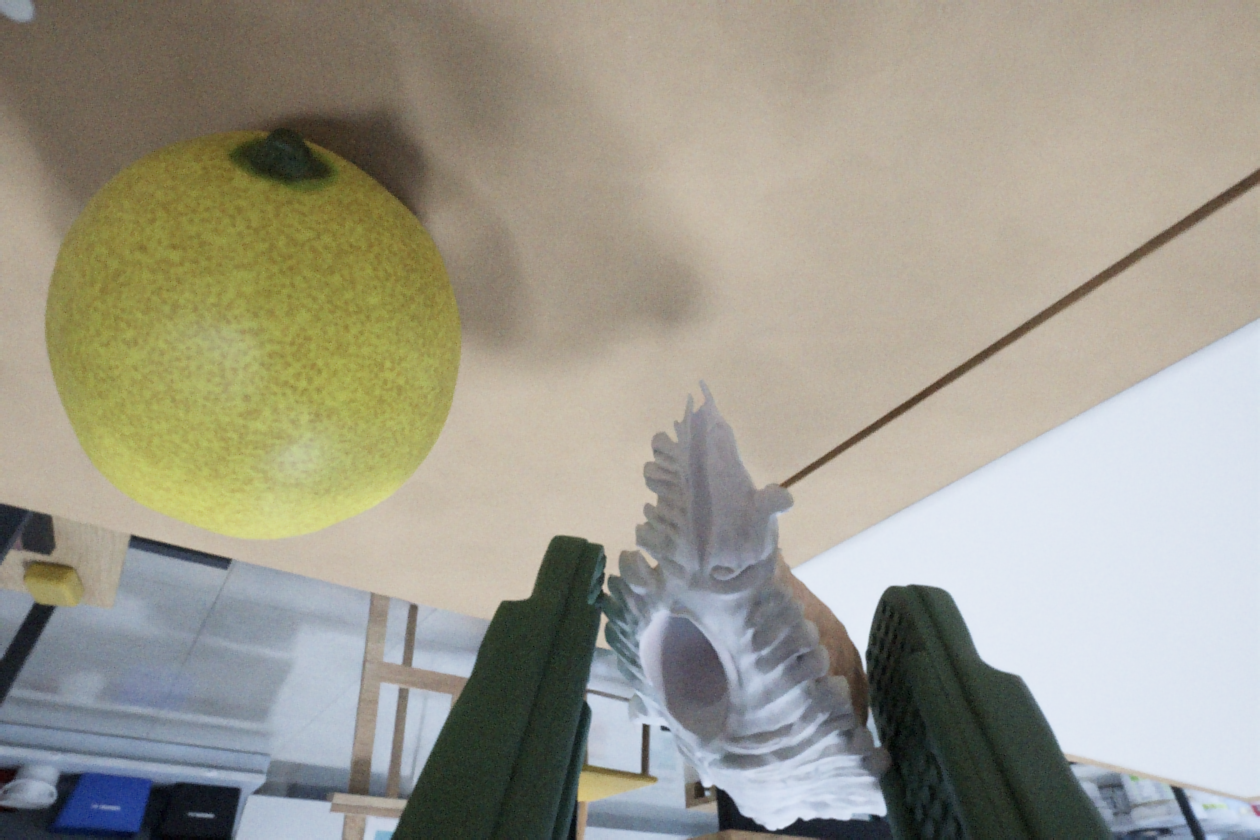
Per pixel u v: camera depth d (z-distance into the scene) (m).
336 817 4.122
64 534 1.399
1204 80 0.138
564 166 0.151
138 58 0.132
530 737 0.089
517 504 0.259
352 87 0.137
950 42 0.131
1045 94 0.140
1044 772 0.091
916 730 0.110
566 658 0.103
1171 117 0.144
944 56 0.133
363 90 0.137
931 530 0.278
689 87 0.137
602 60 0.133
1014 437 0.230
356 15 0.126
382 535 0.275
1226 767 0.624
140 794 3.360
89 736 3.252
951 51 0.133
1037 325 0.191
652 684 0.130
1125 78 0.137
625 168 0.151
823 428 0.225
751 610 0.117
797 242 0.167
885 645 0.130
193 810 3.437
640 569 0.125
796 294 0.180
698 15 0.127
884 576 0.310
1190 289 0.181
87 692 2.806
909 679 0.111
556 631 0.108
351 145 0.146
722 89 0.138
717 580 0.117
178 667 2.596
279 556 0.288
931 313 0.186
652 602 0.124
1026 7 0.127
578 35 0.130
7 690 1.502
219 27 0.128
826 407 0.216
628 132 0.145
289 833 3.949
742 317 0.186
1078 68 0.136
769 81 0.137
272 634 2.360
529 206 0.158
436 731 3.324
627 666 0.136
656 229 0.164
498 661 0.100
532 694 0.095
